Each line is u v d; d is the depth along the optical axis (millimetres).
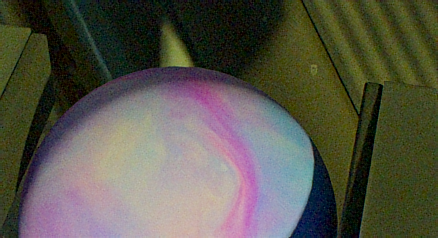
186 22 186
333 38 173
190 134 114
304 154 120
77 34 205
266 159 115
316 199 119
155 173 113
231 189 112
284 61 178
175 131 115
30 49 130
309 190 118
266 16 178
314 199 118
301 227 116
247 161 114
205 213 111
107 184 114
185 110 117
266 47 179
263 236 113
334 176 178
